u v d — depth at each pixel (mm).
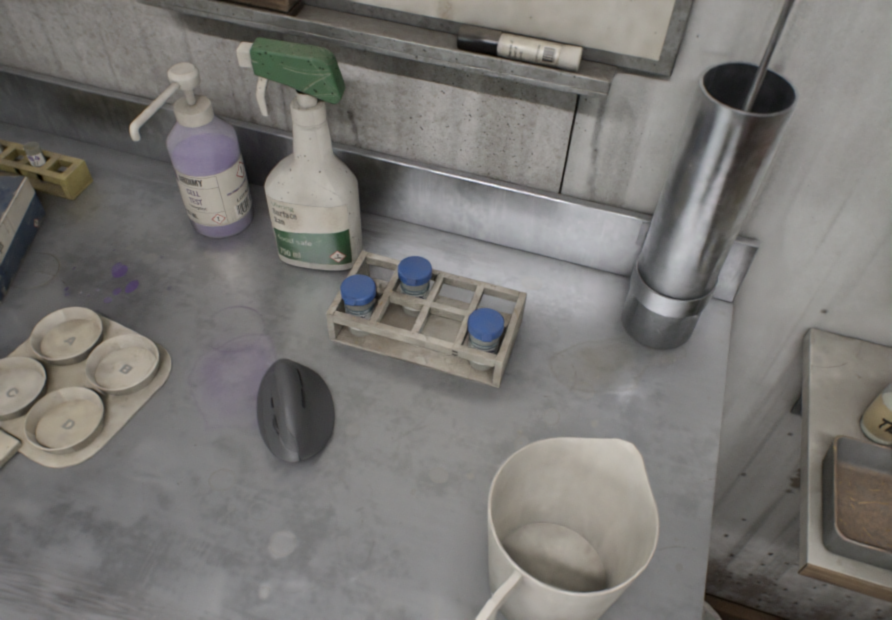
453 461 709
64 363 758
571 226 843
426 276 770
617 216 812
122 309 818
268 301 832
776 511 1161
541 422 740
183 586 624
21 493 674
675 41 650
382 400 751
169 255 873
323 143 745
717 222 657
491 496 539
